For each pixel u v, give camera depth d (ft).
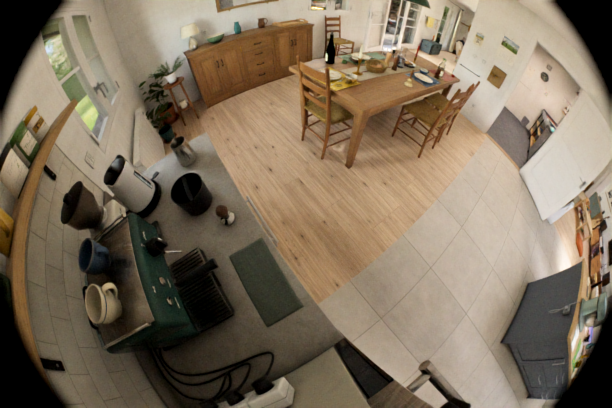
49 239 0.635
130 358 0.938
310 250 4.863
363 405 0.444
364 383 0.658
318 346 1.437
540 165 4.865
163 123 7.504
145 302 0.686
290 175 5.946
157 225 1.893
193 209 1.883
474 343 3.309
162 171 2.355
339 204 5.483
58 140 0.963
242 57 6.845
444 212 5.362
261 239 1.908
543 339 1.426
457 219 5.239
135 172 1.732
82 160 1.553
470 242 4.849
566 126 2.563
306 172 6.001
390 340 3.724
